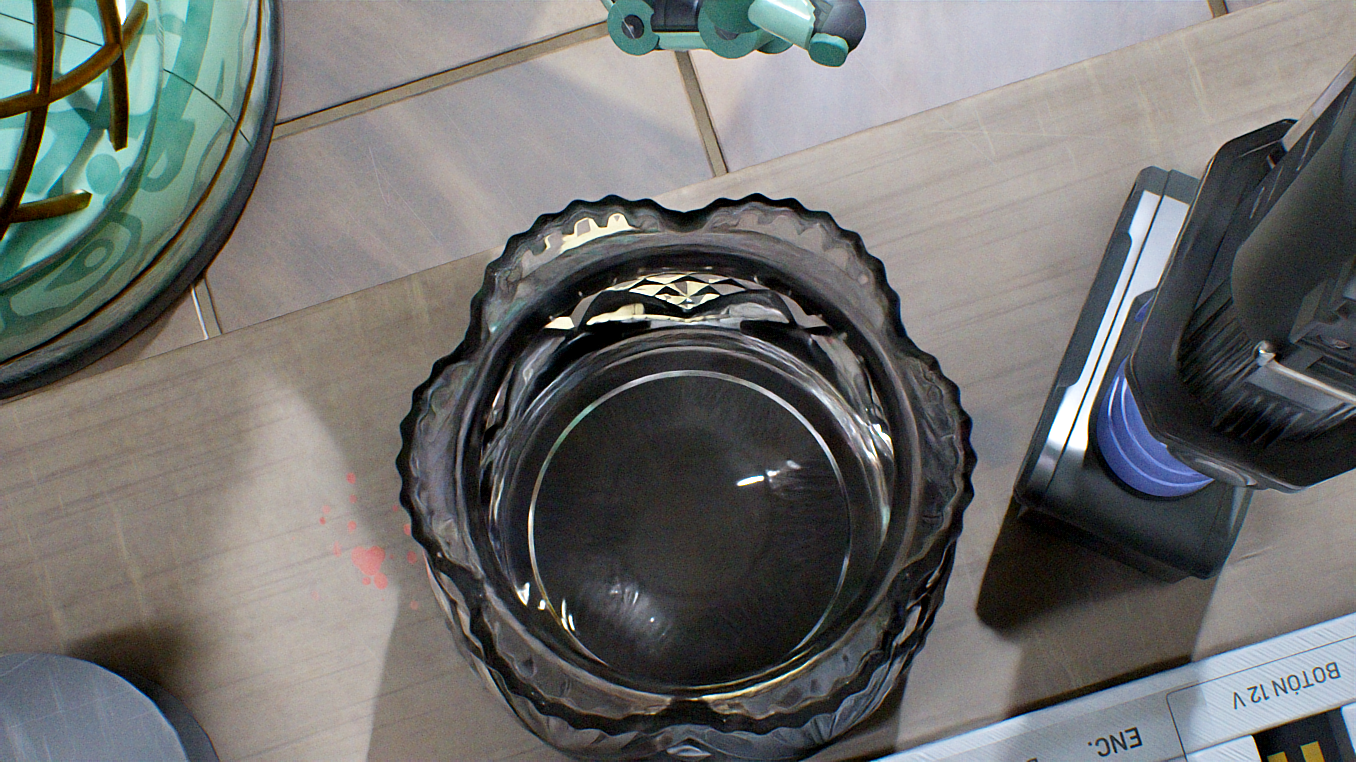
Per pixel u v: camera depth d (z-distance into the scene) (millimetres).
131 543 695
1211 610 689
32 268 1380
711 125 1581
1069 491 653
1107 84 708
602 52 1586
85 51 1402
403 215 1574
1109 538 658
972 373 698
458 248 1571
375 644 690
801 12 533
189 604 692
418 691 689
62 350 1509
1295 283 399
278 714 688
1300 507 692
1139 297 664
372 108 1583
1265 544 691
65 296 1437
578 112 1581
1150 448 595
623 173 1576
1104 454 642
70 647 691
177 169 1439
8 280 1376
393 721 688
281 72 1572
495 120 1581
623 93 1582
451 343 701
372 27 1590
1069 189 704
